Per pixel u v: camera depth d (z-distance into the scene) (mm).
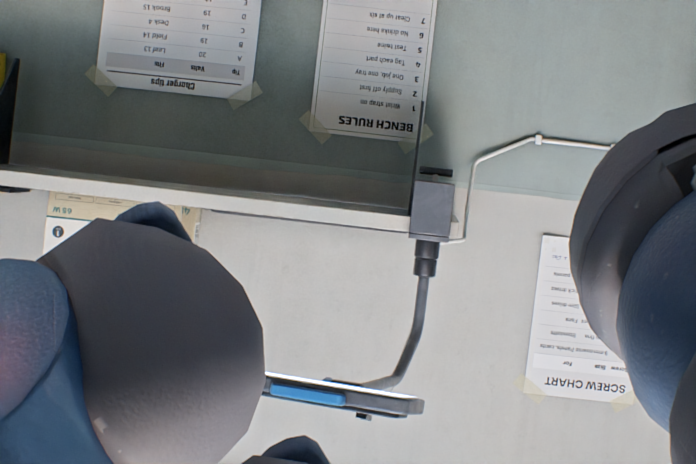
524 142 2257
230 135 2283
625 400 2271
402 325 2283
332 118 2273
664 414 131
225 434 132
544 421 2280
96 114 2290
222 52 2276
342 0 2264
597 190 139
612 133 2258
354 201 2279
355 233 2281
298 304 2289
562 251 2265
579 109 2258
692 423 120
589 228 138
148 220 140
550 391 2276
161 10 2278
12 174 2070
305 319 2289
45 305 128
